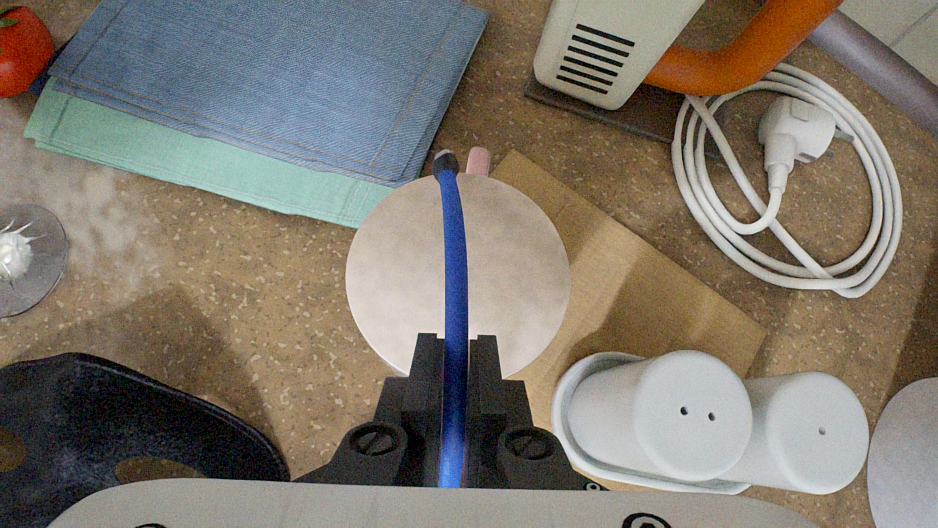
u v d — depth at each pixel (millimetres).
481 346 127
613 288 275
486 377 112
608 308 271
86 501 55
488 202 218
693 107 317
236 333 250
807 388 175
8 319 237
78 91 266
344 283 264
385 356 194
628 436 174
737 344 273
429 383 109
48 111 265
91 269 250
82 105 267
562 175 297
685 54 289
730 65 275
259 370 246
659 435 165
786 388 175
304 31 291
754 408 182
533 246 214
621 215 293
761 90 335
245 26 288
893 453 250
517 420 111
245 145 269
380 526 55
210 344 247
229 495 58
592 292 273
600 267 278
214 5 291
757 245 298
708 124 304
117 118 267
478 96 307
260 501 57
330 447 239
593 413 207
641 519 57
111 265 252
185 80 273
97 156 262
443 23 301
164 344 244
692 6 217
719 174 310
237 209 269
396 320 199
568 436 240
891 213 311
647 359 187
